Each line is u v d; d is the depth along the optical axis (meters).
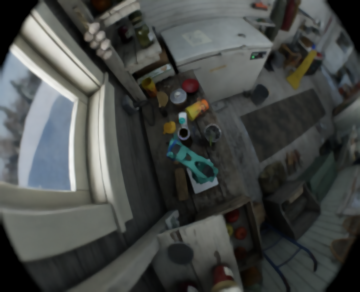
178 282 0.241
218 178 0.614
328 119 1.193
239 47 0.762
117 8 0.209
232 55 0.848
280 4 0.499
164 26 0.954
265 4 0.647
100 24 0.233
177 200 0.620
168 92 0.786
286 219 0.754
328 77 1.325
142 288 0.192
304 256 0.323
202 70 0.950
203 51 0.766
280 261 0.493
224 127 1.567
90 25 0.193
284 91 1.529
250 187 1.335
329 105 1.226
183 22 0.962
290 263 0.387
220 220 0.279
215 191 0.600
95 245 0.162
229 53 0.773
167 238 0.287
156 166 0.682
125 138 0.507
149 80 0.723
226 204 0.523
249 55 0.869
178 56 0.787
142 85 0.697
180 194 0.581
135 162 0.532
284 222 0.782
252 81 1.304
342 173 0.509
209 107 0.713
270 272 0.458
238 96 1.638
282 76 1.599
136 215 0.378
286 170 1.273
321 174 0.748
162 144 0.706
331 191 0.572
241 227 0.486
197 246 0.269
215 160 0.638
